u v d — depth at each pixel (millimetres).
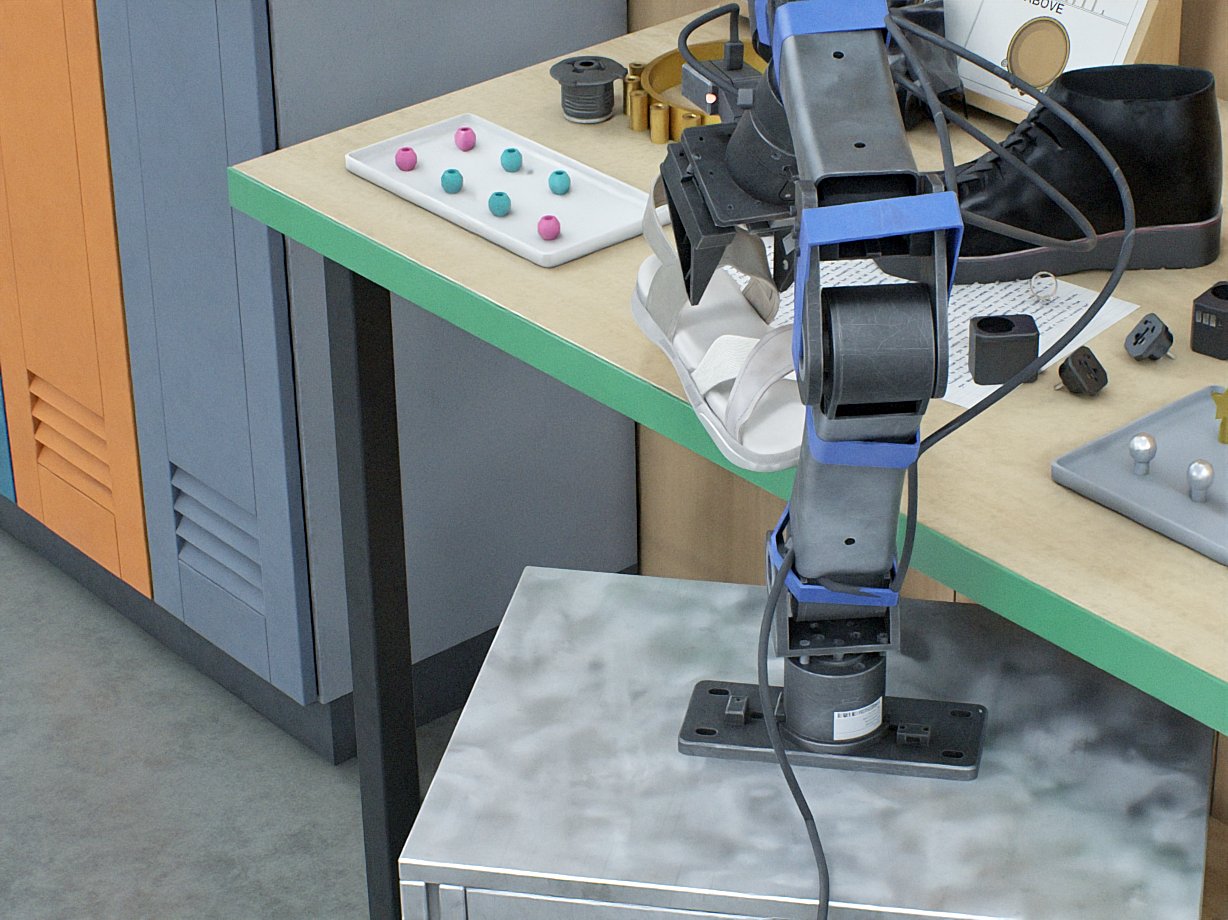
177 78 3132
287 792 3369
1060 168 2386
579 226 2510
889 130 1818
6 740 3462
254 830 3310
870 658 2030
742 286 2421
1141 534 2090
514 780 2035
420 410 3307
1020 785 2018
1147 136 2372
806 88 1851
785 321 2368
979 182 2402
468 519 3408
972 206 2397
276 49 3020
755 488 3412
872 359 1770
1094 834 1971
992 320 2281
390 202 2567
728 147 2073
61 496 3636
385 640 2835
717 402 2131
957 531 2099
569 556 3530
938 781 2024
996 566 2060
